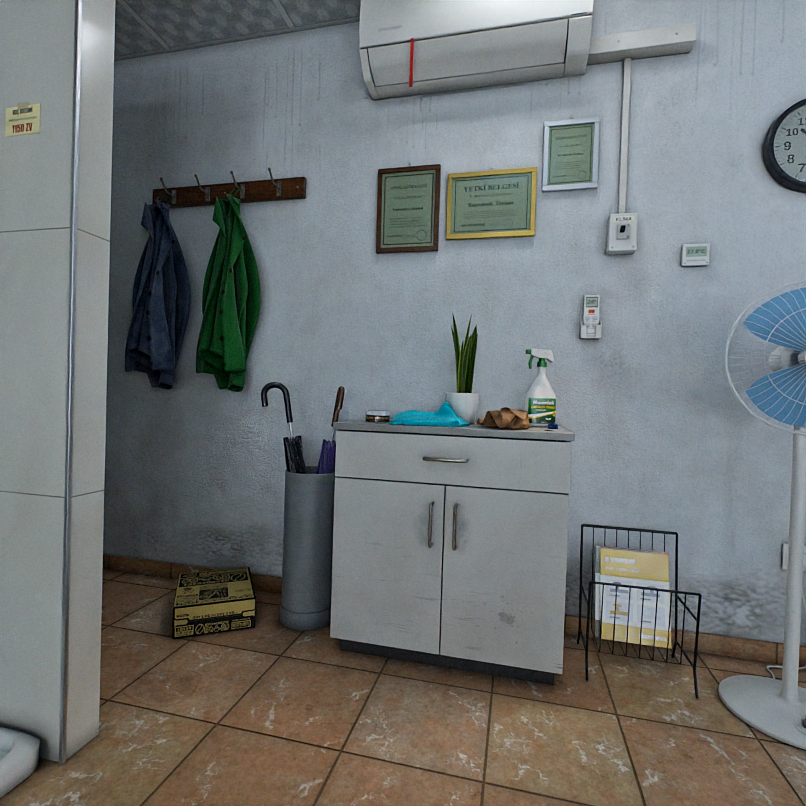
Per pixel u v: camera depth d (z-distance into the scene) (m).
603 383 1.726
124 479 2.219
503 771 1.096
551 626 1.387
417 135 1.881
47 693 1.085
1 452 1.112
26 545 1.097
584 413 1.742
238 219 1.965
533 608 1.398
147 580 2.123
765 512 1.608
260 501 2.054
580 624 1.649
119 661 1.487
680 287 1.664
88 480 1.118
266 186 2.016
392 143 1.905
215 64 2.091
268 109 2.032
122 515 2.224
